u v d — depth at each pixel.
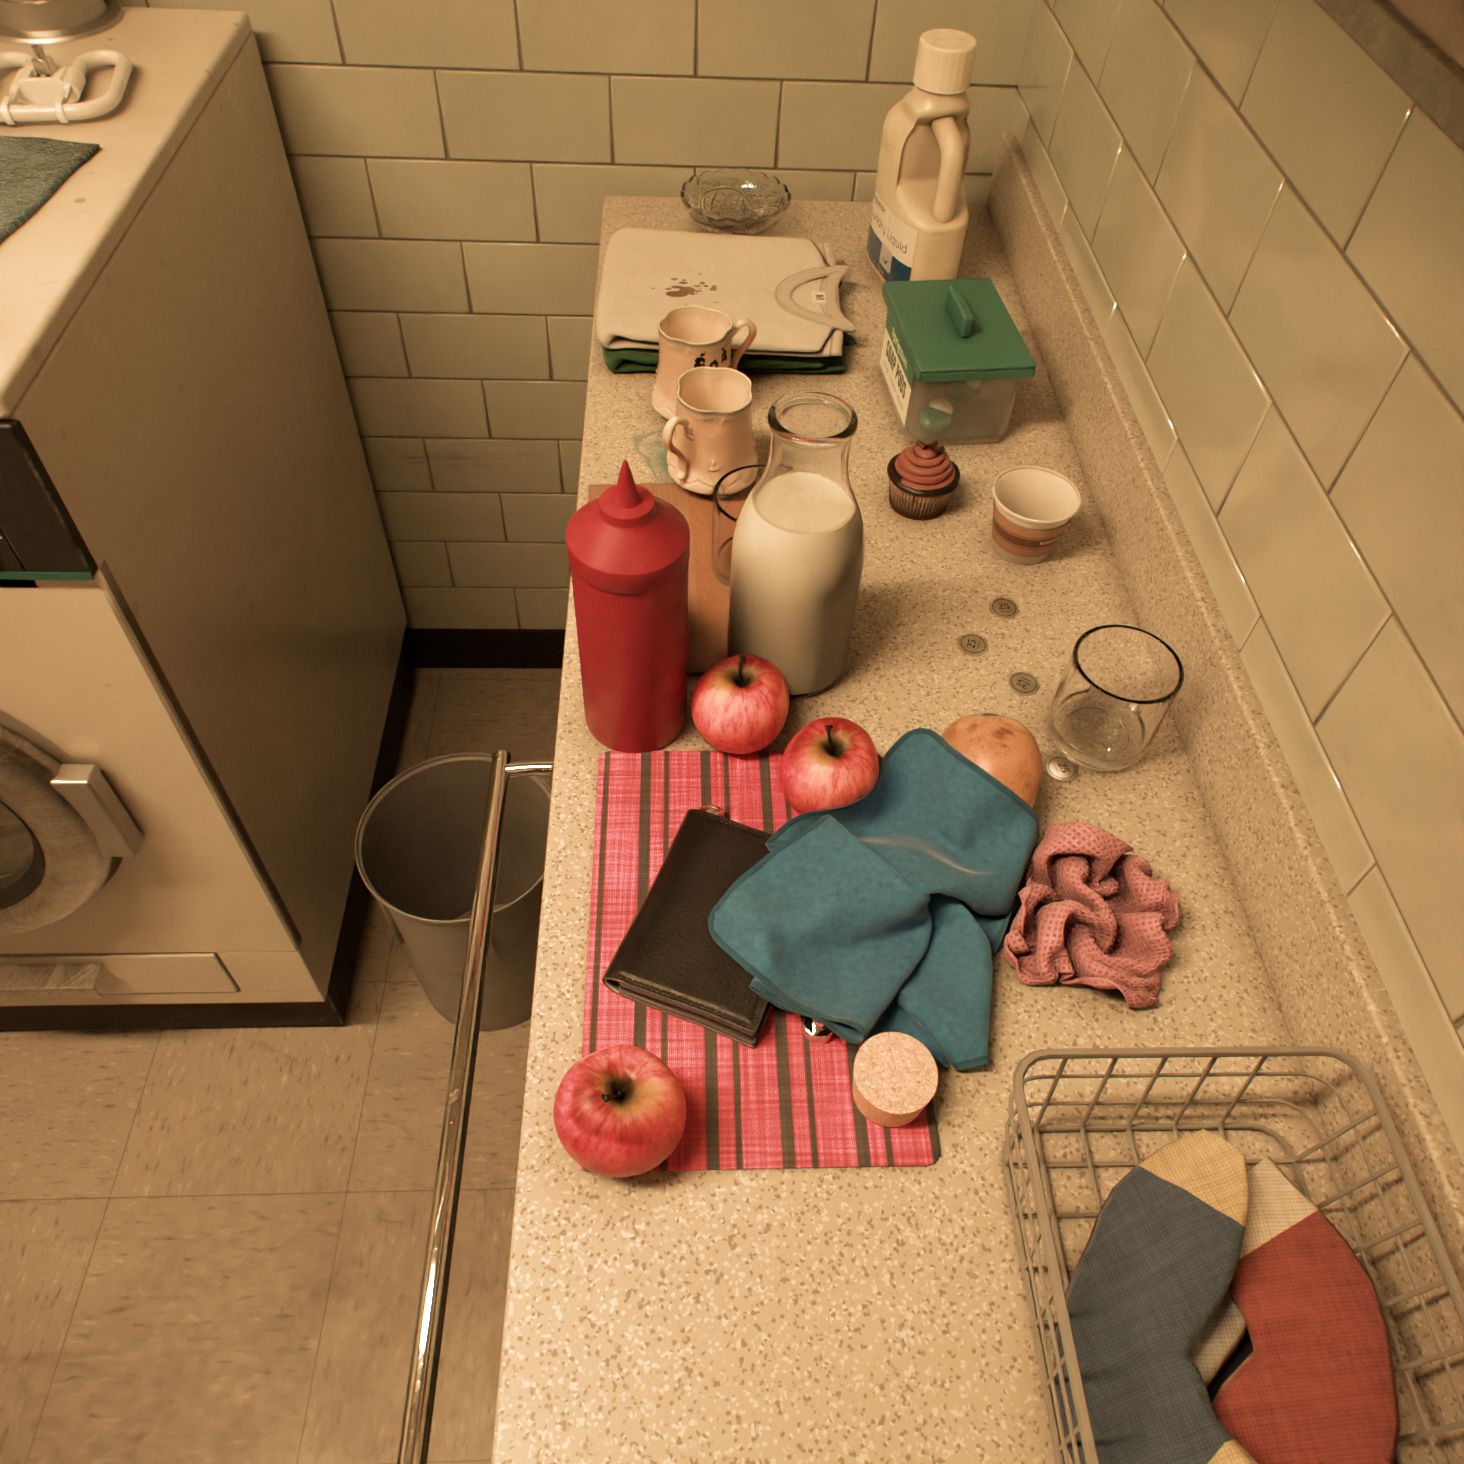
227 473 1.175
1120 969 0.724
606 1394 0.577
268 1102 1.566
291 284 1.370
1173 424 0.917
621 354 1.143
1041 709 0.887
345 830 1.593
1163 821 0.823
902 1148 0.661
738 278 1.223
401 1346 1.383
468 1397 1.351
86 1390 1.341
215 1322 1.392
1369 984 0.644
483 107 1.344
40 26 1.156
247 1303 1.406
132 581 0.970
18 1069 1.582
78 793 1.084
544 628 2.024
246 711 1.226
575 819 0.803
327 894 1.511
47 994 1.385
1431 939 0.604
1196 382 0.876
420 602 1.965
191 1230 1.458
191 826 1.183
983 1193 0.649
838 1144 0.661
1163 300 0.937
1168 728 0.880
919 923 0.736
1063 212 1.181
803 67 1.322
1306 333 0.724
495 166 1.398
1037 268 1.221
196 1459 1.302
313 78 1.315
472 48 1.295
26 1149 1.514
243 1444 1.313
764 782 0.827
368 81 1.319
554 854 0.783
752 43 1.300
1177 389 0.909
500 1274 1.439
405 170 1.398
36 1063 1.589
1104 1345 0.569
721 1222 0.633
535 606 1.981
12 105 1.023
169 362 1.041
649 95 1.340
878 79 1.334
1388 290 0.641
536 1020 0.705
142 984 1.445
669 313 1.061
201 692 1.111
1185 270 0.896
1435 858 0.601
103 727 1.056
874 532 1.015
